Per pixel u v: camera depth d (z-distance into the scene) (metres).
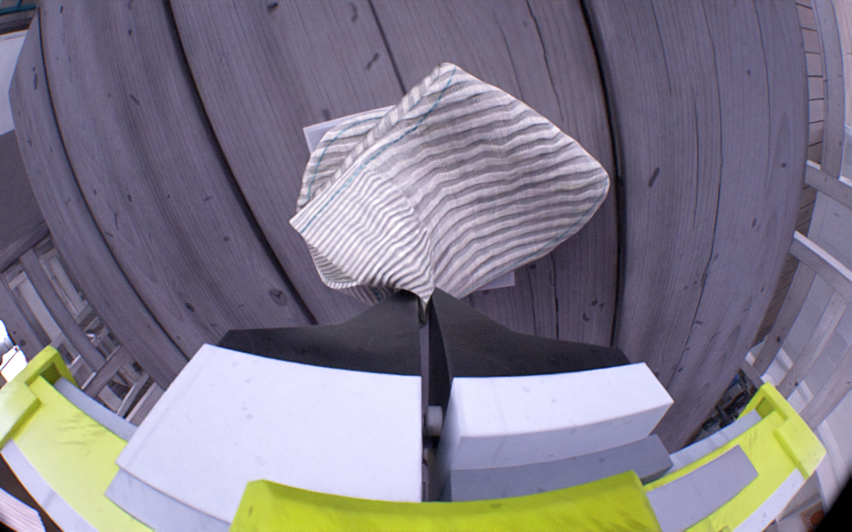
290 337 0.054
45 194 0.181
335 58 0.117
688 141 0.108
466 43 0.109
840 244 0.452
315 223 0.098
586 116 0.116
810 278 0.235
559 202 0.121
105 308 0.247
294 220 0.102
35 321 0.833
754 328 0.157
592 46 0.101
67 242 0.207
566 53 0.105
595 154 0.122
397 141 0.110
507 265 0.136
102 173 0.158
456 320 0.071
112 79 0.123
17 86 0.120
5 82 0.197
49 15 0.090
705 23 0.079
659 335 0.166
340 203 0.098
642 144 0.114
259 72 0.121
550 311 0.165
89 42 0.109
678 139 0.109
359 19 0.108
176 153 0.144
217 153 0.143
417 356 0.051
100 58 0.116
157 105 0.131
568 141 0.111
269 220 0.158
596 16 0.093
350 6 0.106
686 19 0.081
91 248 0.200
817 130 0.499
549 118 0.119
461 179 0.119
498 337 0.061
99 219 0.180
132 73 0.122
